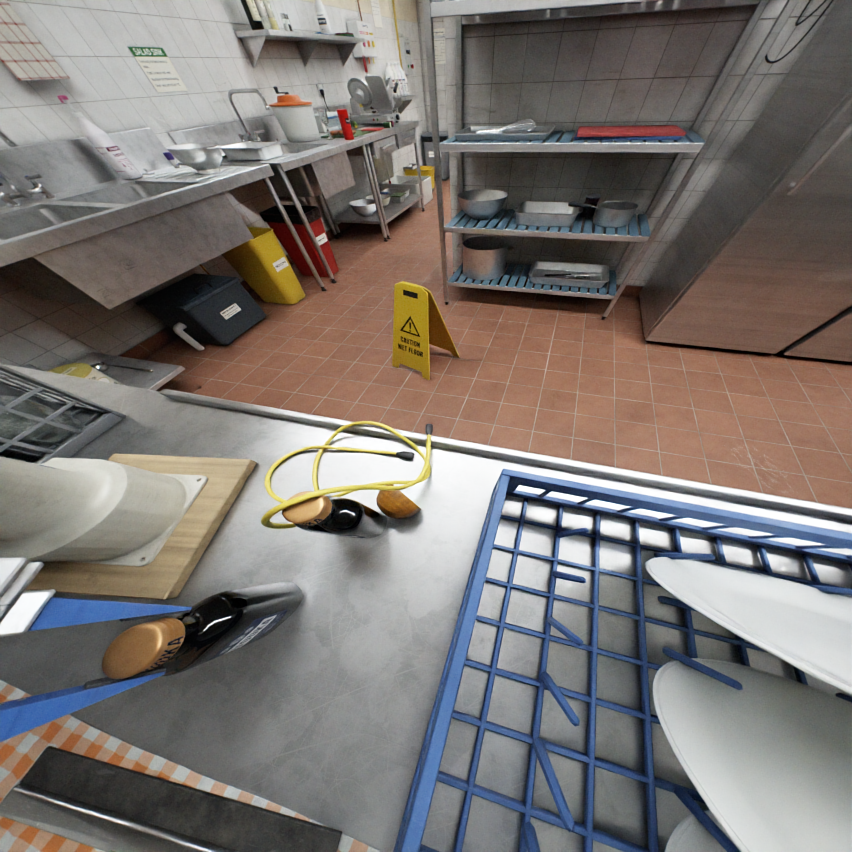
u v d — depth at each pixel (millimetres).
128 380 1491
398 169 4003
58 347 1546
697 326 1643
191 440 416
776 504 320
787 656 126
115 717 236
